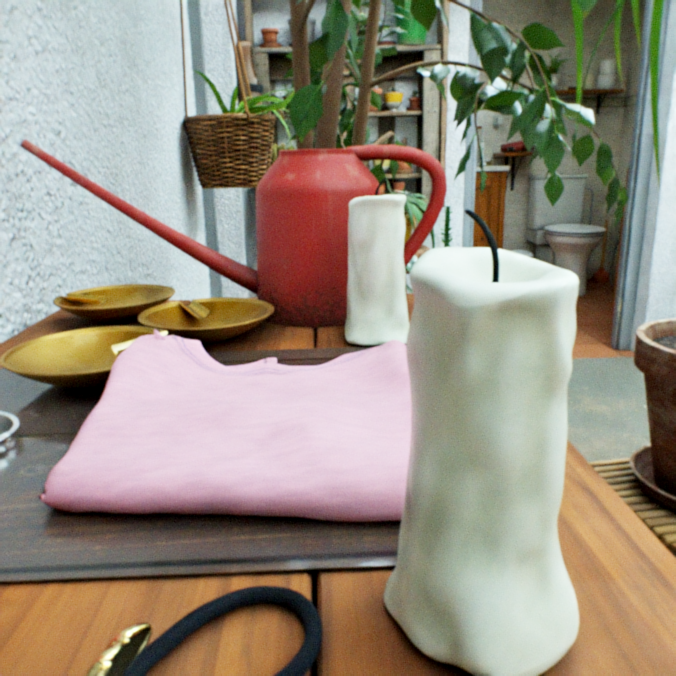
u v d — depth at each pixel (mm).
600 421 2171
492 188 4018
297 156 534
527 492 160
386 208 460
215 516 254
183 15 1377
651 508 788
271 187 533
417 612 179
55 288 669
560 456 161
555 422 157
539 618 169
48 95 667
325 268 533
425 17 655
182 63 1320
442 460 163
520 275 171
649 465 878
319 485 242
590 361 2802
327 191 519
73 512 259
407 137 2563
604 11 4159
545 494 162
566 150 4401
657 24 940
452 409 157
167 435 287
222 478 248
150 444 281
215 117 1262
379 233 463
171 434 287
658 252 2732
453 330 149
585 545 232
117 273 873
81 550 233
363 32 1007
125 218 919
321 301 540
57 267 675
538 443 156
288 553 229
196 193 1462
